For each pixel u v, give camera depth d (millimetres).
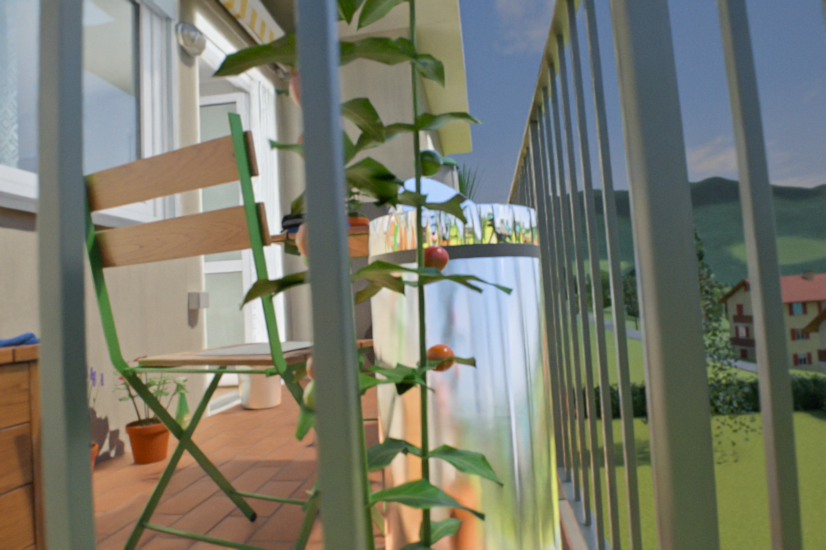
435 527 495
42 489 661
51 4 184
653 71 147
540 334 761
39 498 656
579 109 724
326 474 157
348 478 156
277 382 2599
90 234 869
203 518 1217
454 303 701
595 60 617
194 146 749
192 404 2324
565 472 1123
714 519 371
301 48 166
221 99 3468
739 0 283
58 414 175
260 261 718
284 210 3614
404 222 733
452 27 3624
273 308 736
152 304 2094
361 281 3243
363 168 387
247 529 1143
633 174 155
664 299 143
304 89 165
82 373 183
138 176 808
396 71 3581
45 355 177
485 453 688
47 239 179
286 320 3508
